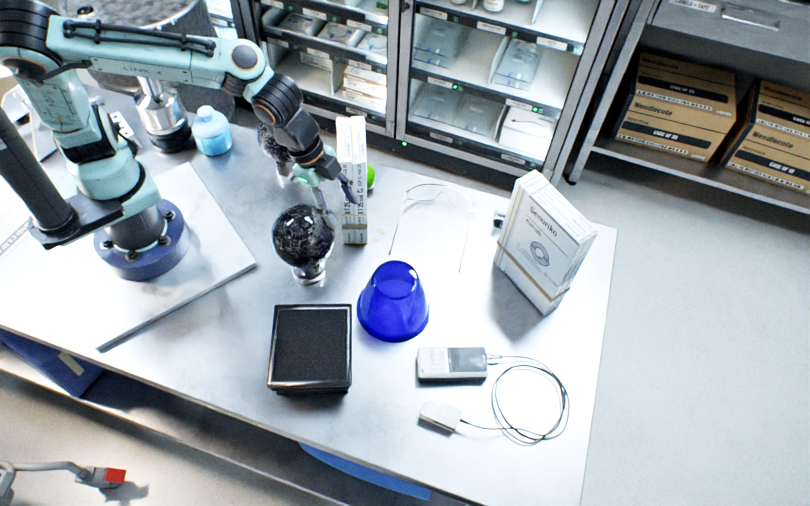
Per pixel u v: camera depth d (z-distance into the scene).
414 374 0.973
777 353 1.961
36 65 0.575
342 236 1.139
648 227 2.273
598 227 1.169
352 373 0.971
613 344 1.967
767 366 1.932
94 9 1.826
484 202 1.200
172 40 0.607
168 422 1.350
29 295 1.042
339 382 0.902
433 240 1.139
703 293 2.097
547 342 1.014
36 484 1.653
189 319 1.022
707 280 2.131
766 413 1.835
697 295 2.092
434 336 1.015
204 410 1.369
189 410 1.368
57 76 0.632
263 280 1.074
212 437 1.332
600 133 2.258
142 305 1.018
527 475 0.880
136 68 0.611
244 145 1.280
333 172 0.722
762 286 2.122
